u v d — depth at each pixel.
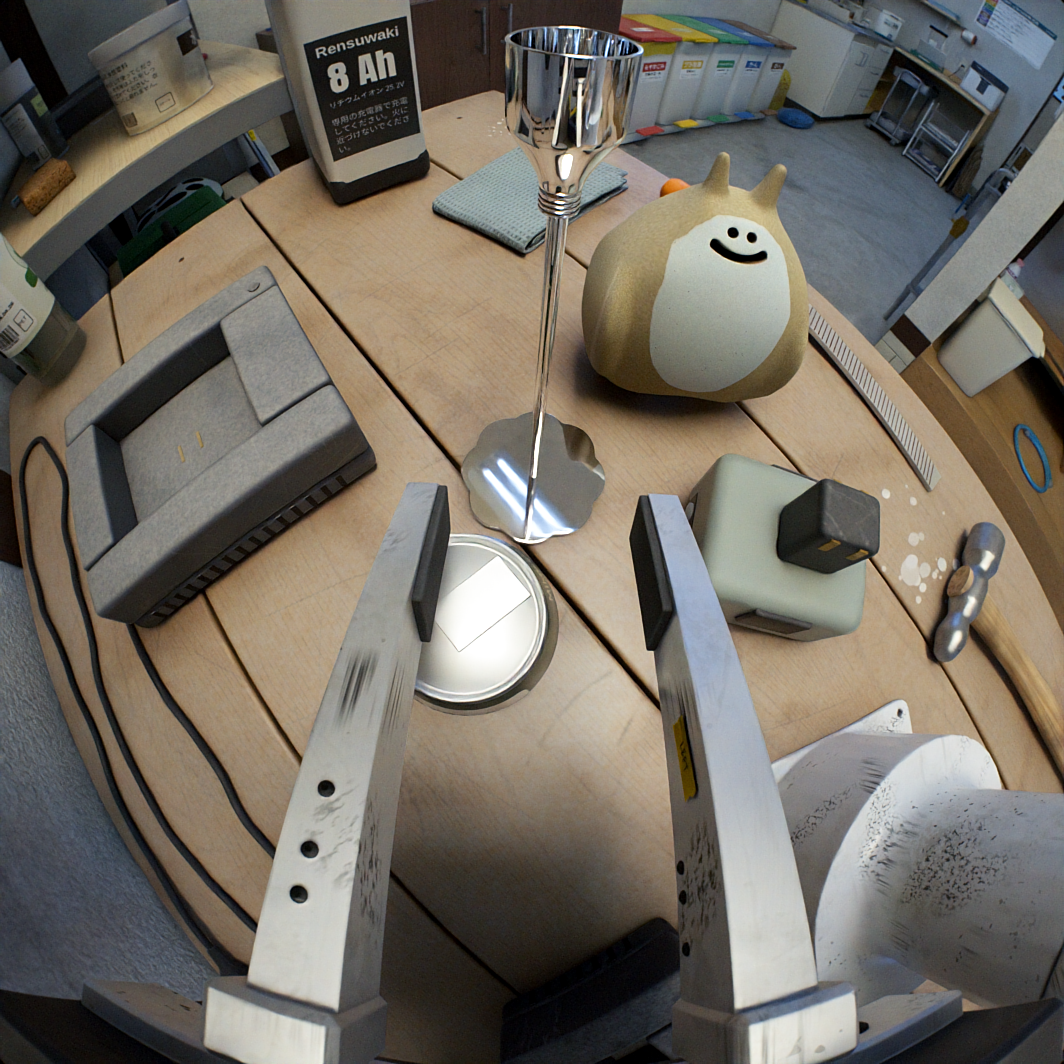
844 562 0.167
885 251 1.605
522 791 0.202
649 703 0.216
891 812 0.130
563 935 0.179
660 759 0.208
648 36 1.125
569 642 0.223
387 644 0.074
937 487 0.258
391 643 0.074
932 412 1.134
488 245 0.297
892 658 0.223
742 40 1.268
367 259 0.292
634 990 0.130
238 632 0.217
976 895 0.070
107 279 0.737
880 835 0.127
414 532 0.094
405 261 0.291
